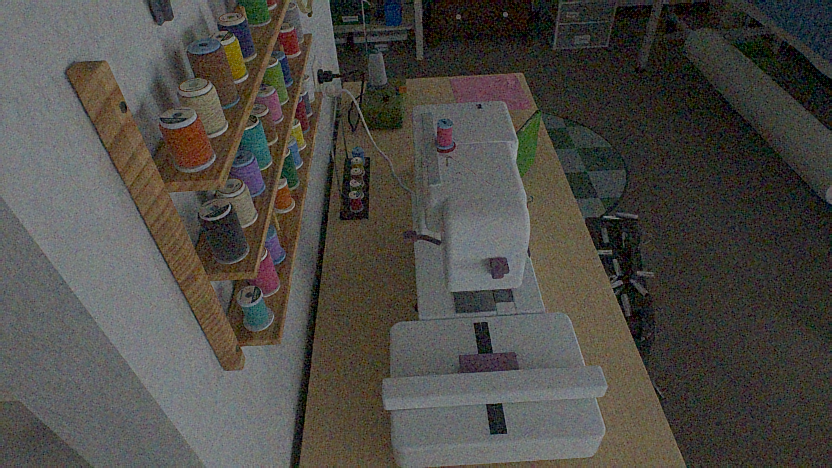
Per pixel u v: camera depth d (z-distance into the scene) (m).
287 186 0.676
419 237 0.854
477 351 0.844
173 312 0.447
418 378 0.774
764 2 2.015
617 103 2.953
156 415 0.425
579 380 0.763
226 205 0.454
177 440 0.456
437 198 0.781
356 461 0.796
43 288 0.315
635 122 2.805
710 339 1.803
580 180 2.454
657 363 1.742
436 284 0.947
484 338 0.861
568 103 2.971
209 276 0.472
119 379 0.386
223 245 0.462
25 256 0.296
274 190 0.558
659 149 2.619
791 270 2.016
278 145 0.617
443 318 0.897
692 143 2.647
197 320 0.495
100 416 0.422
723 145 2.625
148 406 0.415
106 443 0.454
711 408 1.622
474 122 0.925
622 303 1.426
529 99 1.559
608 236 1.635
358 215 1.189
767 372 1.704
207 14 0.566
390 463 0.792
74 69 0.320
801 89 2.994
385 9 3.287
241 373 0.609
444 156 0.856
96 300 0.340
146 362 0.398
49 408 0.410
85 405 0.409
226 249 0.466
